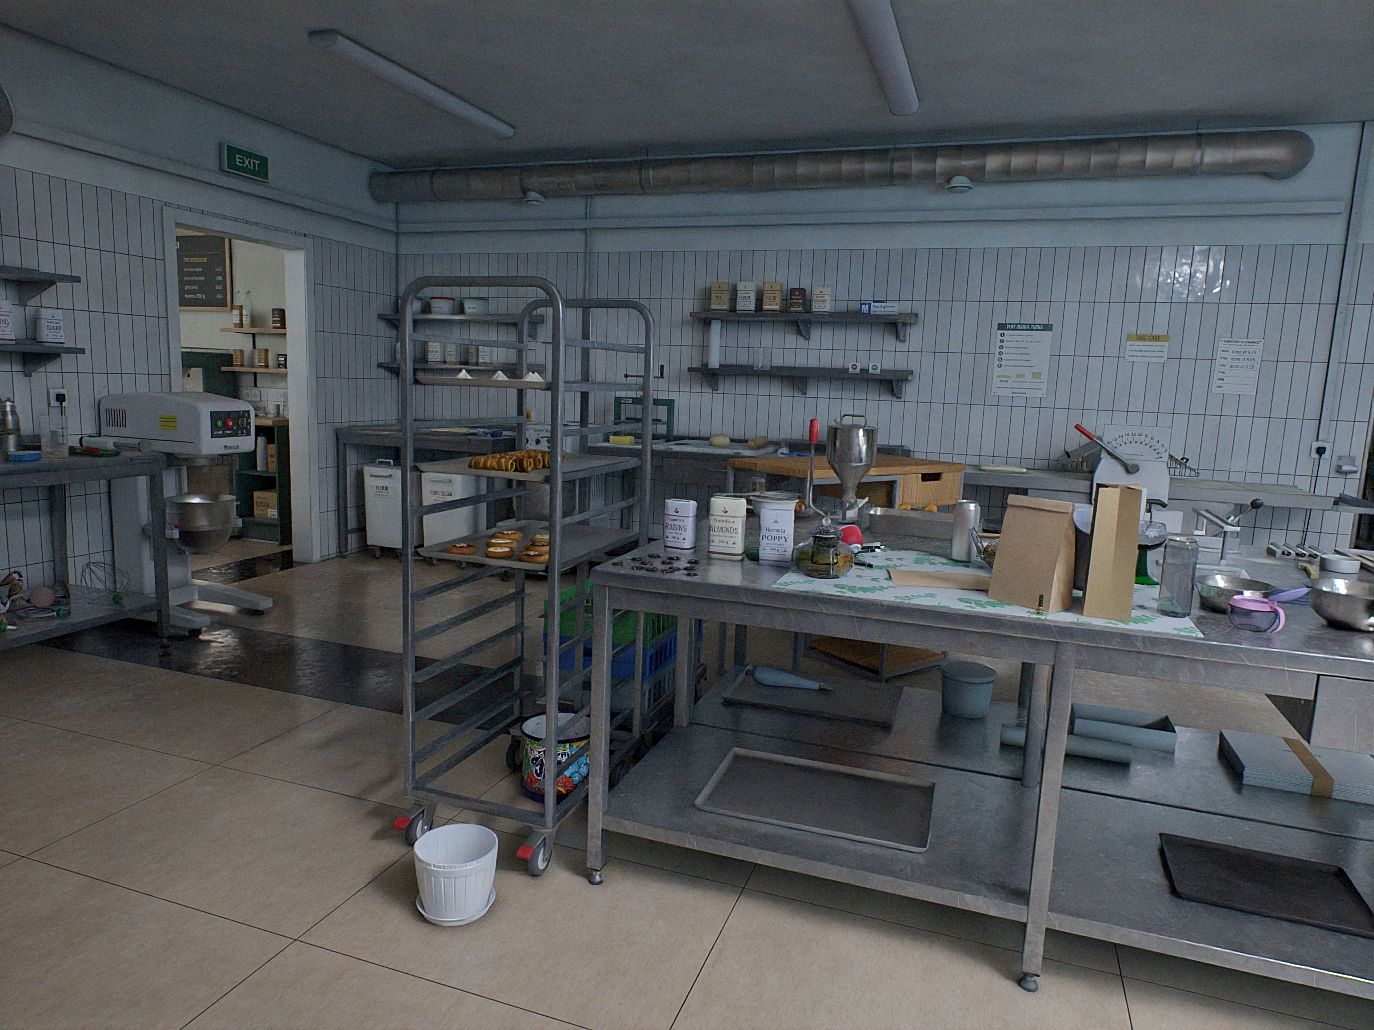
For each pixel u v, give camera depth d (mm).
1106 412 5086
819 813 2347
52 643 4116
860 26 3420
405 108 4934
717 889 2338
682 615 2151
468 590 5412
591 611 3051
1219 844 2238
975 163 4877
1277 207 4654
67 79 4191
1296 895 2045
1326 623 1945
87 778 2816
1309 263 4670
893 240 5356
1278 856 2194
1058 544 1928
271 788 2797
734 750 2703
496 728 2916
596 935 2126
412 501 2369
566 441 5572
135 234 4580
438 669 2530
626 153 5738
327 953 2023
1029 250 5111
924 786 2526
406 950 2044
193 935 2068
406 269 6523
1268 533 4893
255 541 6640
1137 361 4996
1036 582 1956
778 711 3074
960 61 3902
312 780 2862
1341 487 4751
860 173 5097
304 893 2249
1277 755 2721
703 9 3459
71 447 3882
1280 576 2449
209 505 4389
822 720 3007
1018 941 2167
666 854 2500
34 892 2209
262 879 2303
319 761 3001
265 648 4164
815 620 2041
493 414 6436
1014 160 4809
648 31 3701
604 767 2290
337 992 1899
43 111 4101
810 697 3212
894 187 5315
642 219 5828
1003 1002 1949
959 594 2077
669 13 3510
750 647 4477
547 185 5756
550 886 2322
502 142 5584
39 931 2061
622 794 2419
